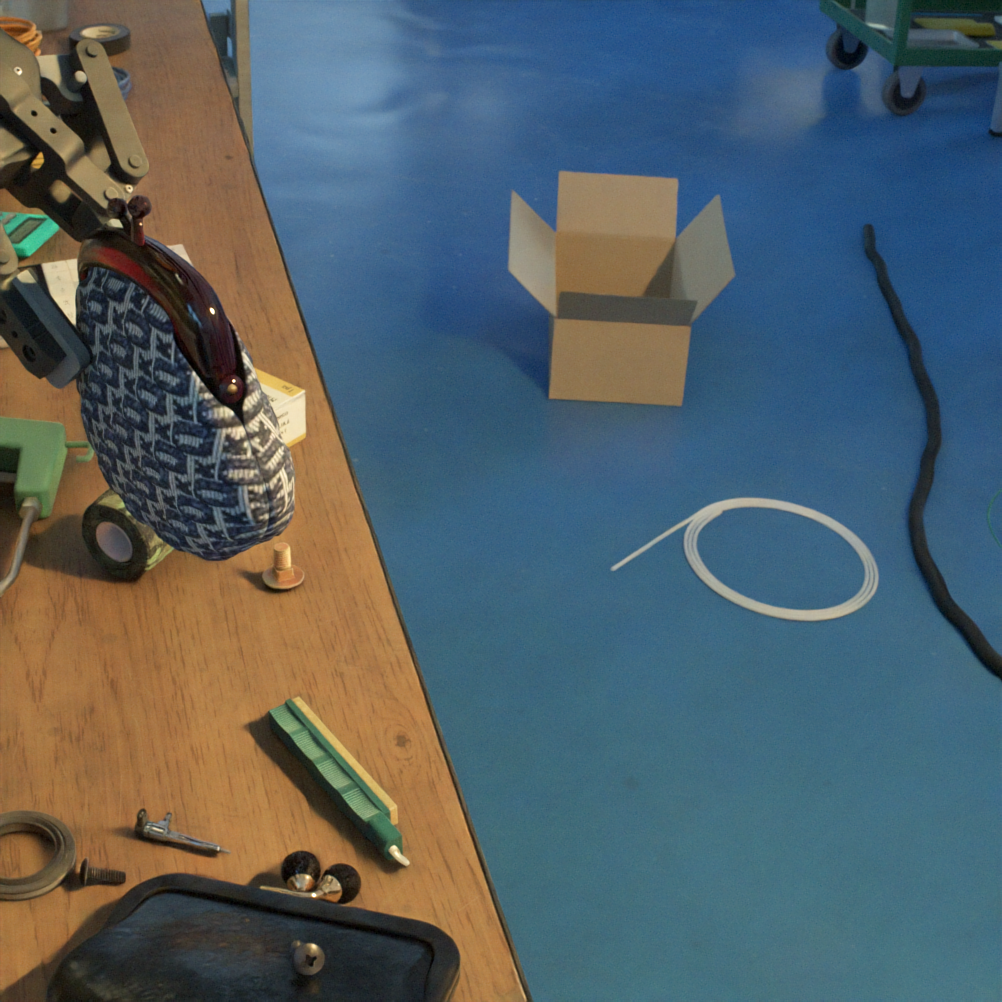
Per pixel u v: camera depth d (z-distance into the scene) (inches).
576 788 84.18
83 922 29.59
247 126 90.36
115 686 35.14
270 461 19.89
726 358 122.30
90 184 22.27
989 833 81.96
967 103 173.30
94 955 27.06
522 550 101.24
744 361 122.04
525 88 168.94
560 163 152.22
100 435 21.89
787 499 106.95
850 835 81.77
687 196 147.12
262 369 46.59
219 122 62.33
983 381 121.29
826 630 95.67
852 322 128.14
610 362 114.45
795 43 186.72
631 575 99.51
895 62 162.62
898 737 88.03
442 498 105.59
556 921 76.62
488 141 156.11
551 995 72.89
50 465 40.49
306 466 42.53
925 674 92.54
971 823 82.56
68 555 38.98
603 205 124.16
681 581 99.18
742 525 104.30
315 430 43.99
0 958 28.73
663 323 112.34
